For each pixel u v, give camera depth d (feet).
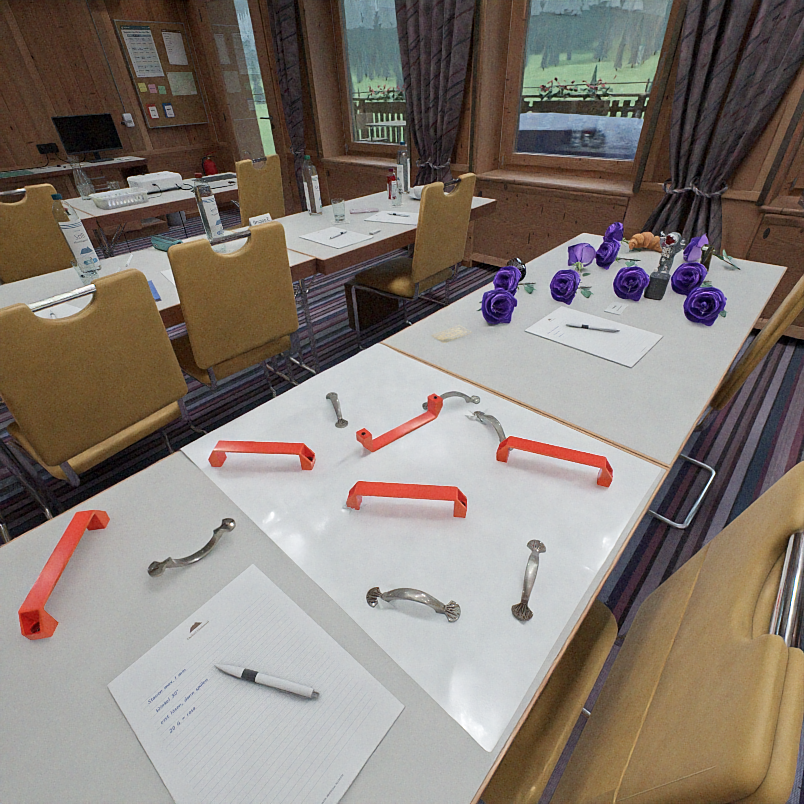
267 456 2.773
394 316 9.912
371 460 2.704
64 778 1.505
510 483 2.515
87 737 1.599
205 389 7.784
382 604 1.944
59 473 4.060
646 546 4.899
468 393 3.242
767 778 0.919
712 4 6.462
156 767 1.507
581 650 2.613
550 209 10.030
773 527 1.510
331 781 1.460
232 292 4.793
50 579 1.965
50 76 13.693
